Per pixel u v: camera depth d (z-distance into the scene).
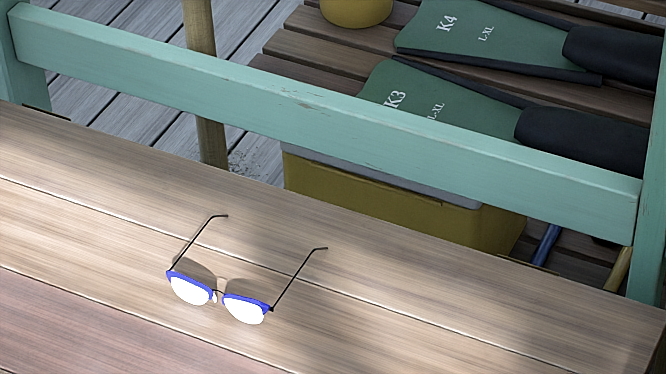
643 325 1.698
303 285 1.762
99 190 1.897
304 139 2.028
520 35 2.255
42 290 1.769
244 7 3.148
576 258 2.428
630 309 1.717
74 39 2.116
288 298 1.747
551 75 2.172
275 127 2.040
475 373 1.653
